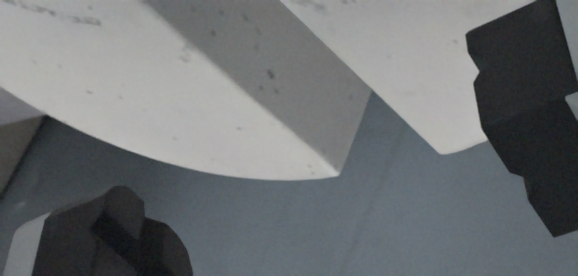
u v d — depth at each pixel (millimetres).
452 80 180
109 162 563
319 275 403
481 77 101
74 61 218
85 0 197
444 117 190
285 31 216
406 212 394
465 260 361
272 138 216
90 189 558
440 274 364
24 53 222
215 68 202
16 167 633
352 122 225
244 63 207
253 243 441
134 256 125
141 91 218
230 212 465
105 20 201
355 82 228
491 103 98
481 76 101
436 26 170
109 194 124
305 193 439
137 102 223
